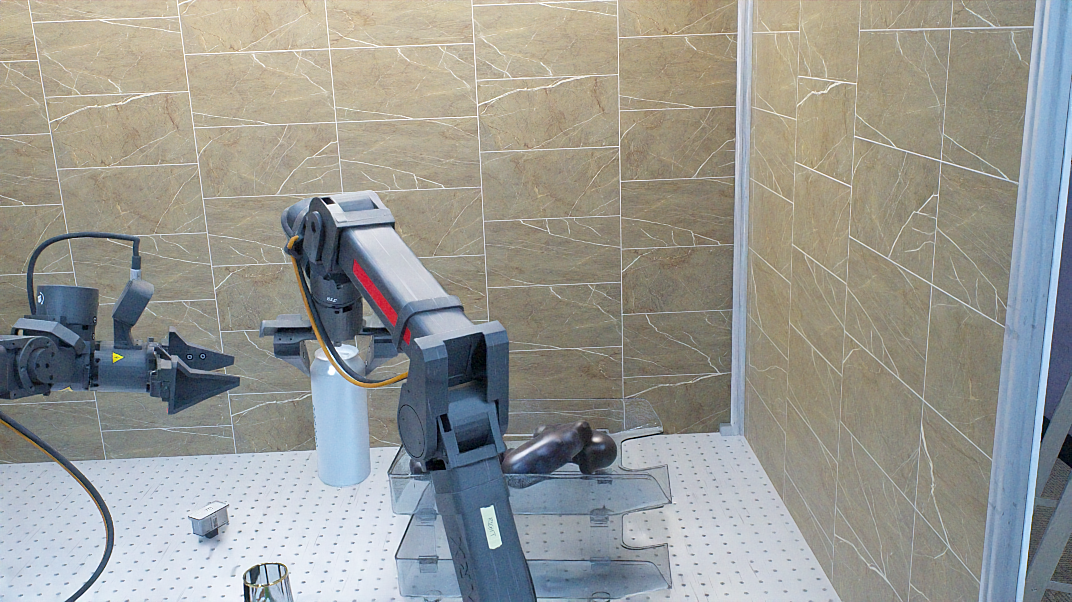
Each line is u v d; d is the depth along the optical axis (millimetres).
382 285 898
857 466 1130
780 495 1481
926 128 901
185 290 1638
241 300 1645
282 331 1112
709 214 1625
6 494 1595
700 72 1563
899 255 978
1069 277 3218
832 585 1243
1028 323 715
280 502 1530
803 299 1317
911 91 932
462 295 1652
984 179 794
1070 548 2748
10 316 1643
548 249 1635
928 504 933
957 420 863
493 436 872
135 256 1077
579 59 1553
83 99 1551
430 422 839
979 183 803
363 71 1550
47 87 1544
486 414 872
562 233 1628
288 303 1648
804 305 1313
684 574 1283
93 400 1686
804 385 1329
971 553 846
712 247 1641
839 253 1161
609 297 1660
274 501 1534
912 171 937
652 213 1623
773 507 1453
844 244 1142
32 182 1584
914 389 955
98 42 1528
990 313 794
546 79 1560
